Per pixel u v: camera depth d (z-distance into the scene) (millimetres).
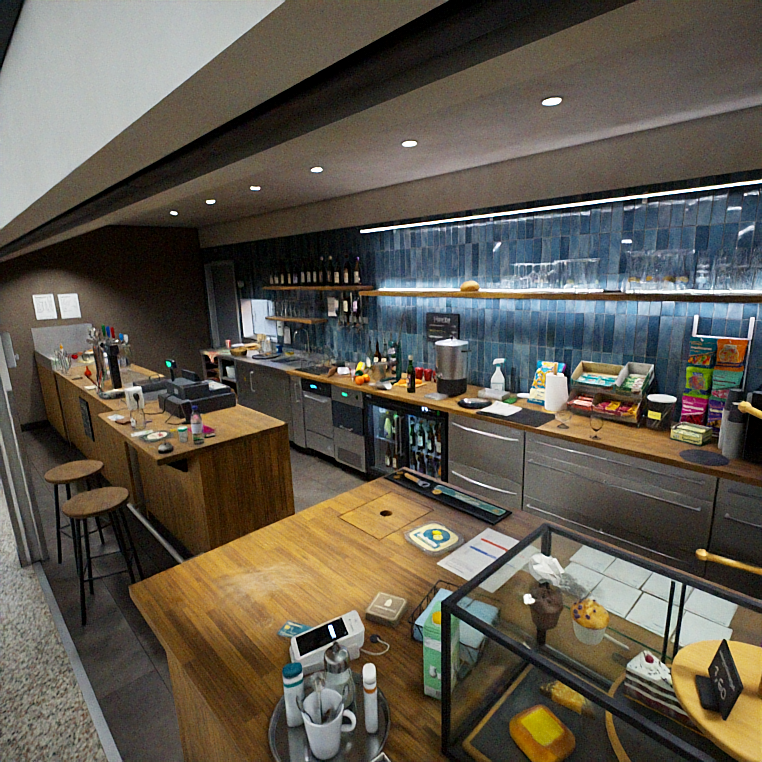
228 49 222
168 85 272
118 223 6299
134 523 3680
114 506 2552
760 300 2279
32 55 487
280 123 340
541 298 3096
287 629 1270
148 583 1483
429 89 281
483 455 3202
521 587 1406
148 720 2028
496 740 926
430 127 2535
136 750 1899
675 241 2703
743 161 2421
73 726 2011
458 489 2046
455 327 3946
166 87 274
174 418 3227
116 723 2019
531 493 2979
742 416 2268
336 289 4675
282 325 5877
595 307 3098
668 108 2348
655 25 213
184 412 3064
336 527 1773
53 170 510
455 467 3407
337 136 371
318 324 5377
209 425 3048
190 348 7387
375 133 2611
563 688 1011
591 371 3130
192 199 4590
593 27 213
